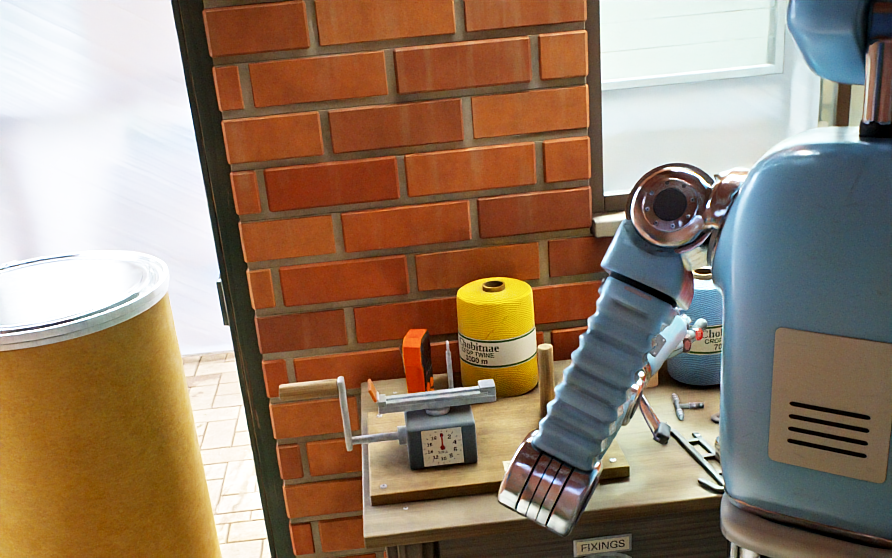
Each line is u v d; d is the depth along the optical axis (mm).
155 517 2425
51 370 2183
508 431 1568
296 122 1648
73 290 2368
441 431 1459
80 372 2211
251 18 1580
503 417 1612
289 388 1460
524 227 1748
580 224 1754
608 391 1053
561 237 1765
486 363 1672
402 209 1718
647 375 1404
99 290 2352
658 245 1030
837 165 884
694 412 1613
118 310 2224
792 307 928
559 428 1071
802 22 909
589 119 1725
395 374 1837
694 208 1013
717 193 1005
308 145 1664
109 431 2288
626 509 1383
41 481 2275
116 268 2499
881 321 887
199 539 2577
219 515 3135
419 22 1604
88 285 2393
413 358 1653
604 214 1779
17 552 2372
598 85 1704
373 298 1780
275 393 1832
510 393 1691
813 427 955
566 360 1836
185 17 1609
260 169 1676
